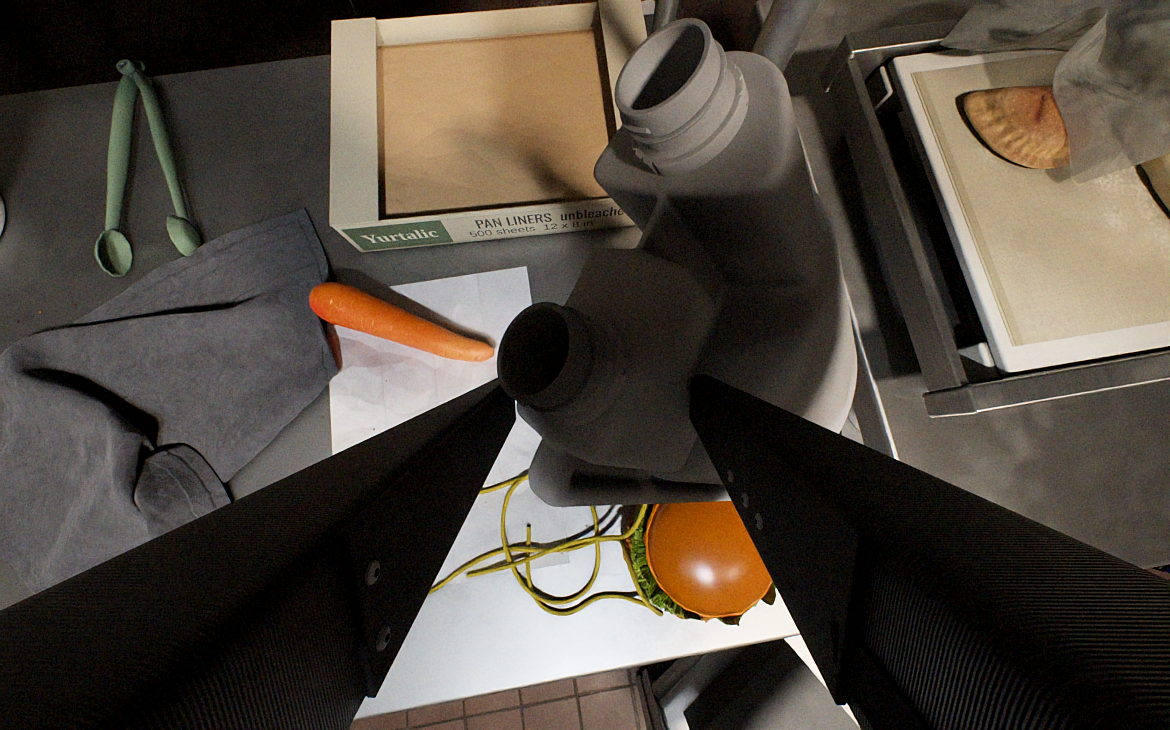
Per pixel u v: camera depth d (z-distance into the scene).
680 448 0.131
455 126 0.423
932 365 0.338
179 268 0.417
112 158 0.422
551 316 0.103
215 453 0.380
